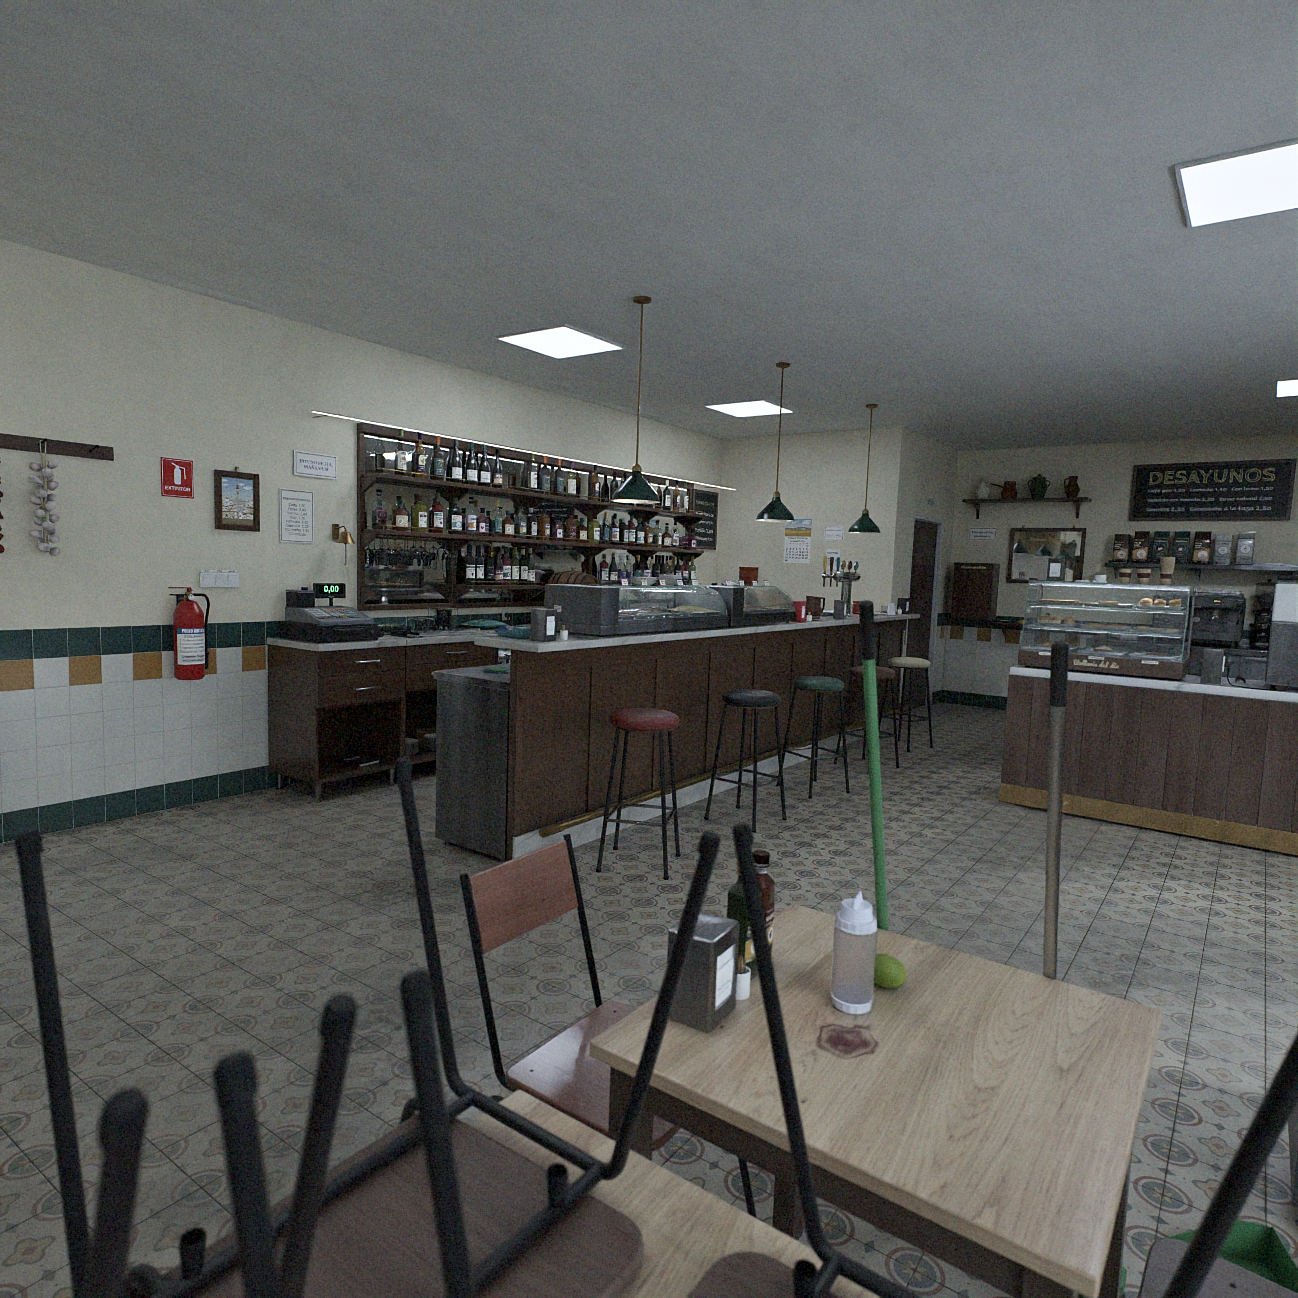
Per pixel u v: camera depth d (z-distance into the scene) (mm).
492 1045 1702
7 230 3930
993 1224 966
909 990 1495
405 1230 902
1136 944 3463
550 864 1931
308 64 2502
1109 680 5130
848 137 2803
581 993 2904
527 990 2912
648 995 2906
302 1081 2374
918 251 3764
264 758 5247
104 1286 439
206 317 4752
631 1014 1382
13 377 4063
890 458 8168
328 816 4767
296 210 3560
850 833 4785
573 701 4299
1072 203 3242
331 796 5162
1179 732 4919
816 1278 797
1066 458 8943
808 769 6290
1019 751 5436
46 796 4318
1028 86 2486
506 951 3196
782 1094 884
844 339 5216
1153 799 5016
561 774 4272
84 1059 2448
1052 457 9021
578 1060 1730
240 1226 447
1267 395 6398
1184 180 3003
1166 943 3484
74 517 4314
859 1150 1079
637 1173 1024
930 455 8829
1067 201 3227
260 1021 2669
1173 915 3780
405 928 3365
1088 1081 1246
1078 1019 1419
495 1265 842
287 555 5258
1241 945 3495
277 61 2493
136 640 4595
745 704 4749
